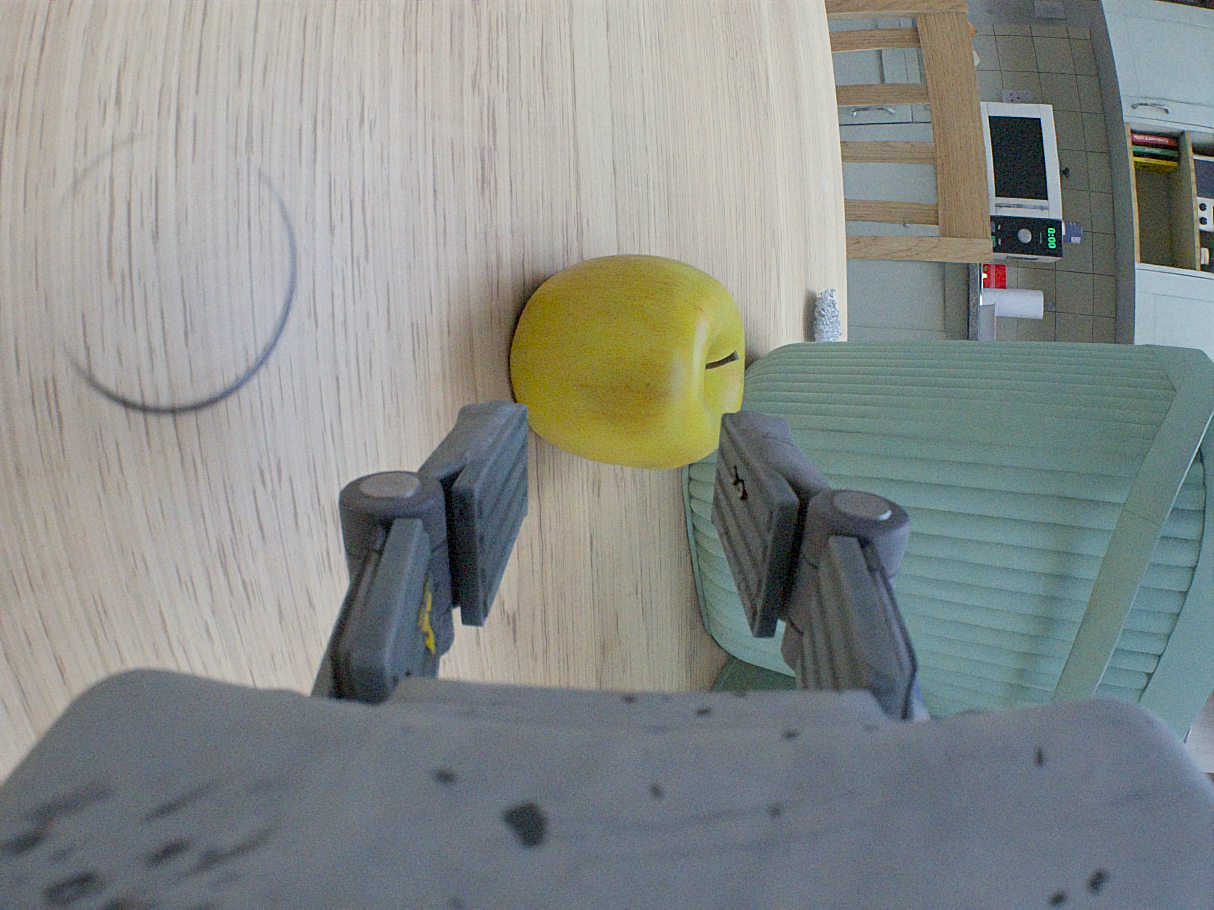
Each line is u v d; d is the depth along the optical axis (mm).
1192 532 183
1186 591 189
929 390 296
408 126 170
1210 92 1112
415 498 84
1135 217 1410
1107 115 1527
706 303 193
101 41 90
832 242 598
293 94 137
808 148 515
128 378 115
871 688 53
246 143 129
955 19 654
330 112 147
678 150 310
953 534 253
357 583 66
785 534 91
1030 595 239
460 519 92
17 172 84
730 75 361
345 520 82
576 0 226
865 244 823
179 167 116
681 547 356
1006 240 1567
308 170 146
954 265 1622
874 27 1544
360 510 81
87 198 99
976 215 743
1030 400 264
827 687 65
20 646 95
